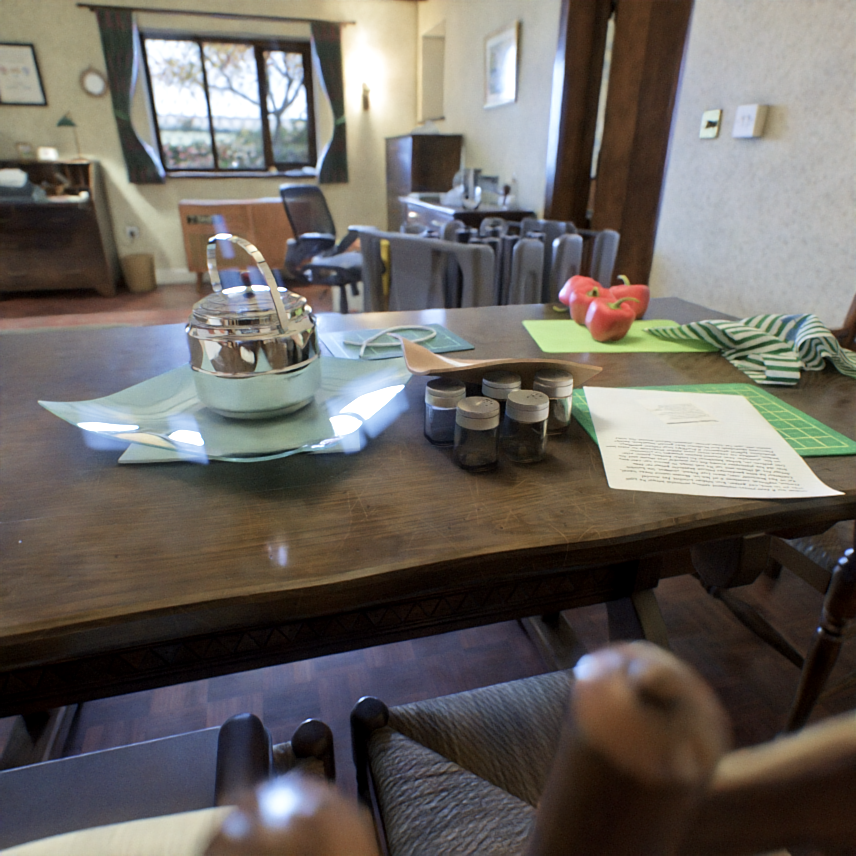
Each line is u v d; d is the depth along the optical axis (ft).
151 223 16.689
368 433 2.274
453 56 14.028
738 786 0.513
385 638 2.966
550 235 8.881
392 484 1.919
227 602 1.434
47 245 14.808
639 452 2.116
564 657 4.091
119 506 1.788
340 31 15.803
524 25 10.432
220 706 4.030
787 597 5.077
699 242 6.736
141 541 1.626
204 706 4.030
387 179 16.237
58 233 14.768
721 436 2.245
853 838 0.568
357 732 2.234
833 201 5.060
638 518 1.747
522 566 1.640
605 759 0.422
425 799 1.974
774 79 5.540
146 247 16.901
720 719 0.442
